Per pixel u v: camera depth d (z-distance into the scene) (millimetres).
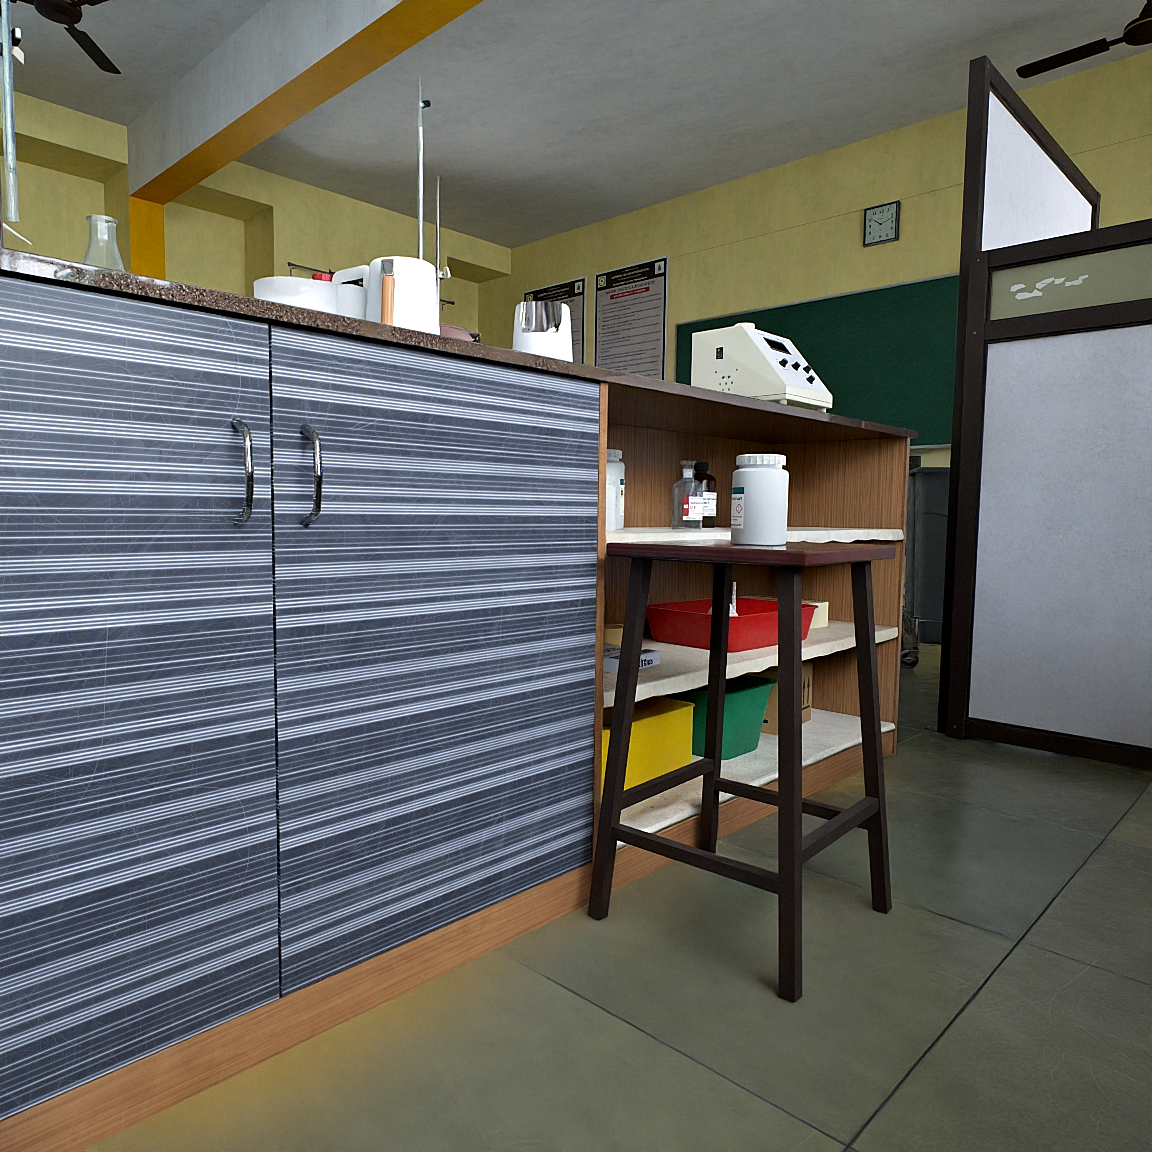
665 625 1944
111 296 827
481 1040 1050
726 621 1541
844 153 6383
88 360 816
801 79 5422
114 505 842
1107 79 5190
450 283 9130
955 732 2504
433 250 8281
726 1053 1031
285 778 997
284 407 966
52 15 4102
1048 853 1657
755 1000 1144
